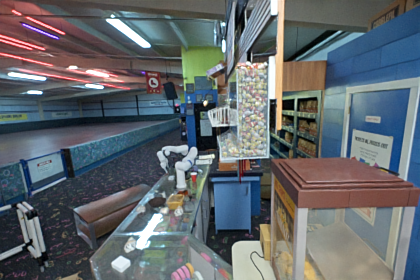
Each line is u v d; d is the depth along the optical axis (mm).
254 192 3342
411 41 1555
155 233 1529
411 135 1563
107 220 3164
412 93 1543
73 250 2741
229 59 1732
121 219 3177
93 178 5624
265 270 1107
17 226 3380
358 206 646
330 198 645
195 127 8215
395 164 1740
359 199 641
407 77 1599
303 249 690
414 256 1585
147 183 5085
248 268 1125
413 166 1570
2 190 3639
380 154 1904
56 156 5371
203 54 7654
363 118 2126
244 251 1256
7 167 3995
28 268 2455
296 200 665
